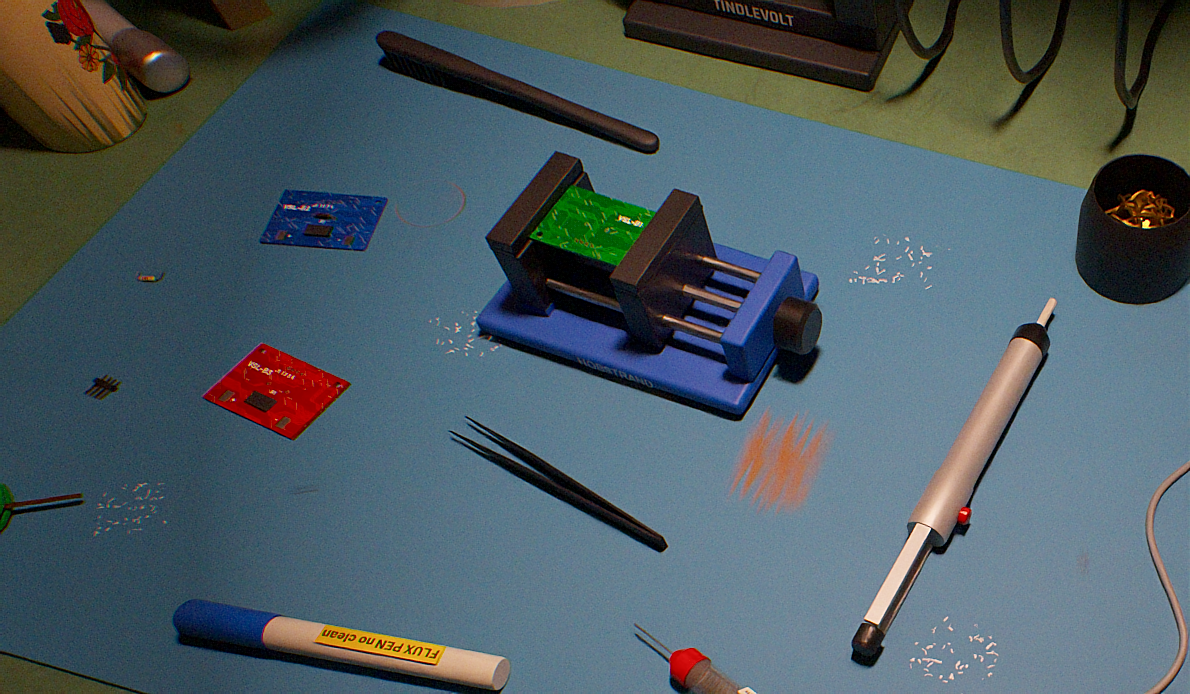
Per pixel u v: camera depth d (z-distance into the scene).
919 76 0.689
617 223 0.552
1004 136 0.667
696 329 0.554
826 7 0.671
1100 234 0.579
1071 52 0.703
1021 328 0.575
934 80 0.688
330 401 0.561
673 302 0.562
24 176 0.628
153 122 0.650
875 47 0.678
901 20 0.622
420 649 0.487
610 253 0.543
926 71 0.692
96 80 0.617
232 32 0.687
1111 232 0.573
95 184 0.627
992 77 0.691
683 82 0.681
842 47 0.682
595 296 0.562
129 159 0.637
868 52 0.680
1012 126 0.671
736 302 0.562
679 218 0.546
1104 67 0.697
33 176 0.629
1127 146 0.666
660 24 0.686
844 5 0.655
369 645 0.487
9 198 0.621
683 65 0.688
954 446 0.541
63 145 0.632
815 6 0.671
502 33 0.695
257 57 0.678
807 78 0.686
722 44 0.682
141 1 0.697
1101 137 0.669
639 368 0.563
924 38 0.706
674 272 0.554
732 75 0.685
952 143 0.663
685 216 0.548
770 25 0.685
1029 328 0.573
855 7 0.654
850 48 0.682
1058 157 0.660
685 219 0.549
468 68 0.653
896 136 0.665
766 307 0.549
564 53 0.689
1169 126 0.674
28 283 0.594
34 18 0.580
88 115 0.623
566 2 0.711
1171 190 0.611
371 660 0.487
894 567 0.506
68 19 0.595
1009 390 0.556
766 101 0.675
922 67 0.693
